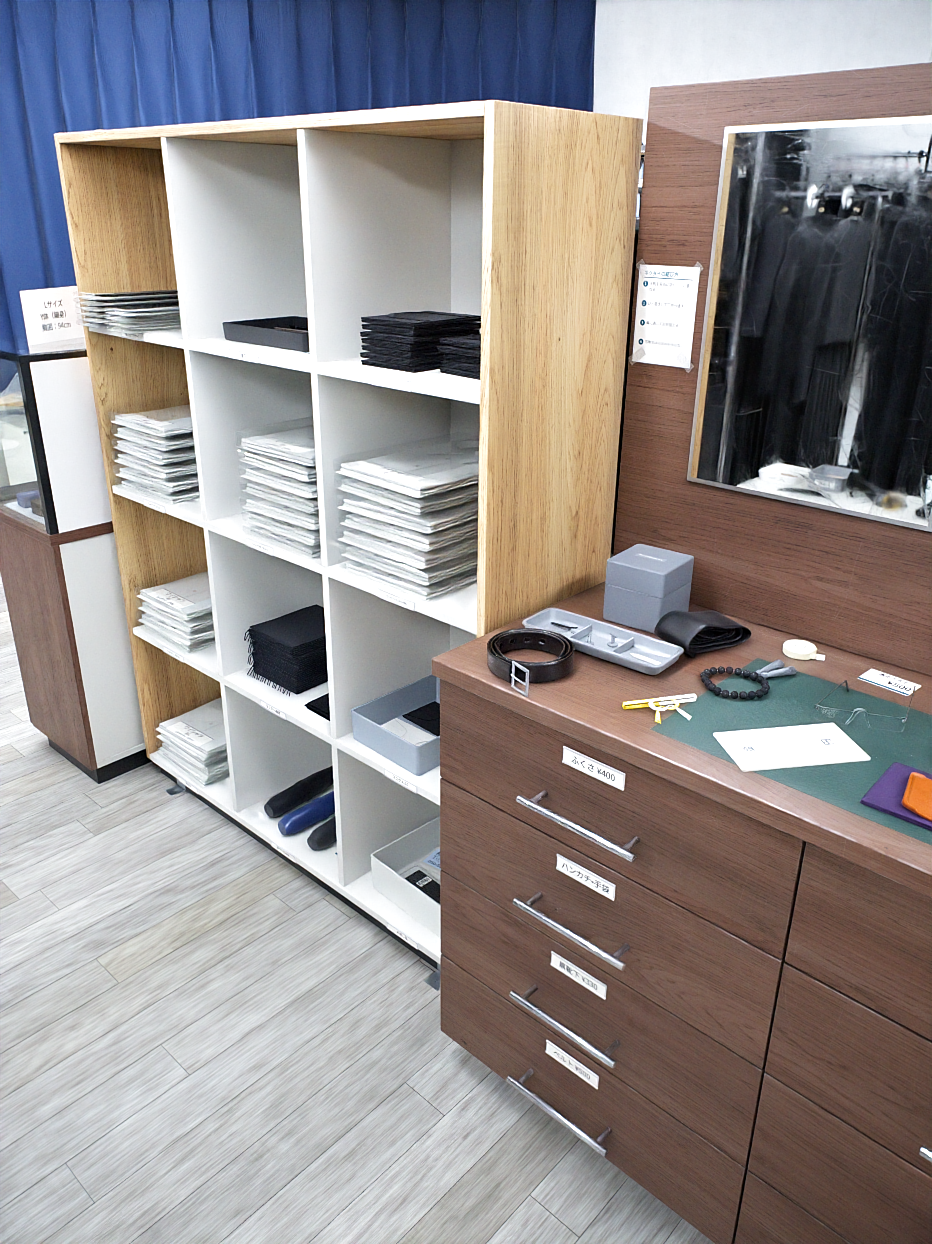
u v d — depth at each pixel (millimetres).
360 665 2033
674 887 1310
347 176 1664
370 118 1460
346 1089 1795
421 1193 1610
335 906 2260
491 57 4038
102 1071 1829
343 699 2024
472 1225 1561
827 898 1145
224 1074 1824
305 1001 1991
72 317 2475
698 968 1323
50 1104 1763
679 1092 1422
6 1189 1613
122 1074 1823
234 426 2133
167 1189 1614
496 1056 1726
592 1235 1549
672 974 1361
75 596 2495
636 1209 1590
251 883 2334
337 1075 1824
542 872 1491
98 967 2075
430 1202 1596
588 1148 1690
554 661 1432
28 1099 1772
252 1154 1673
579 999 1519
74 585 2484
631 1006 1439
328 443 1798
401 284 1822
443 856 1661
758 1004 1267
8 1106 1759
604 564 1842
